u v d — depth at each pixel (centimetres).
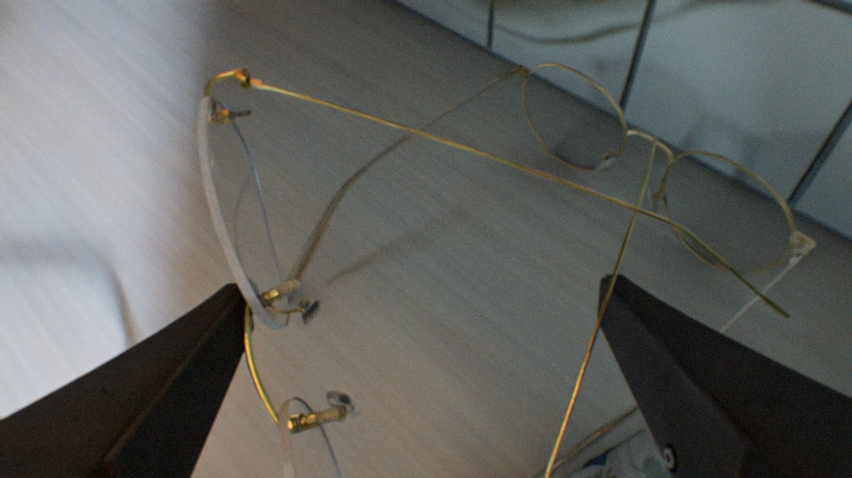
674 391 9.1
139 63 33.4
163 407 8.5
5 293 23.8
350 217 25.9
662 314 10.6
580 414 20.2
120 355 9.5
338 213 26.1
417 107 30.5
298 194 26.9
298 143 29.0
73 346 22.2
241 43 34.4
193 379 9.6
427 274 23.9
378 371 21.3
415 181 27.2
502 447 19.5
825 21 20.6
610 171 27.3
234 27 35.5
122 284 24.0
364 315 22.8
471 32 33.2
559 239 24.9
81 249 25.1
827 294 22.9
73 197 27.0
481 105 30.5
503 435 19.8
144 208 26.5
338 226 25.6
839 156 22.7
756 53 22.8
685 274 23.7
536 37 30.0
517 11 30.0
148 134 29.6
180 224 25.9
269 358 21.7
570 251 24.5
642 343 10.3
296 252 24.8
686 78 25.4
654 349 9.8
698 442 8.3
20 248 25.2
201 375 9.9
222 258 24.7
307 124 29.9
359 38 34.5
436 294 23.3
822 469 6.5
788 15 21.3
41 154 28.9
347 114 30.3
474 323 22.5
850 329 22.0
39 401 8.2
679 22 24.3
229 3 37.2
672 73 25.8
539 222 25.5
